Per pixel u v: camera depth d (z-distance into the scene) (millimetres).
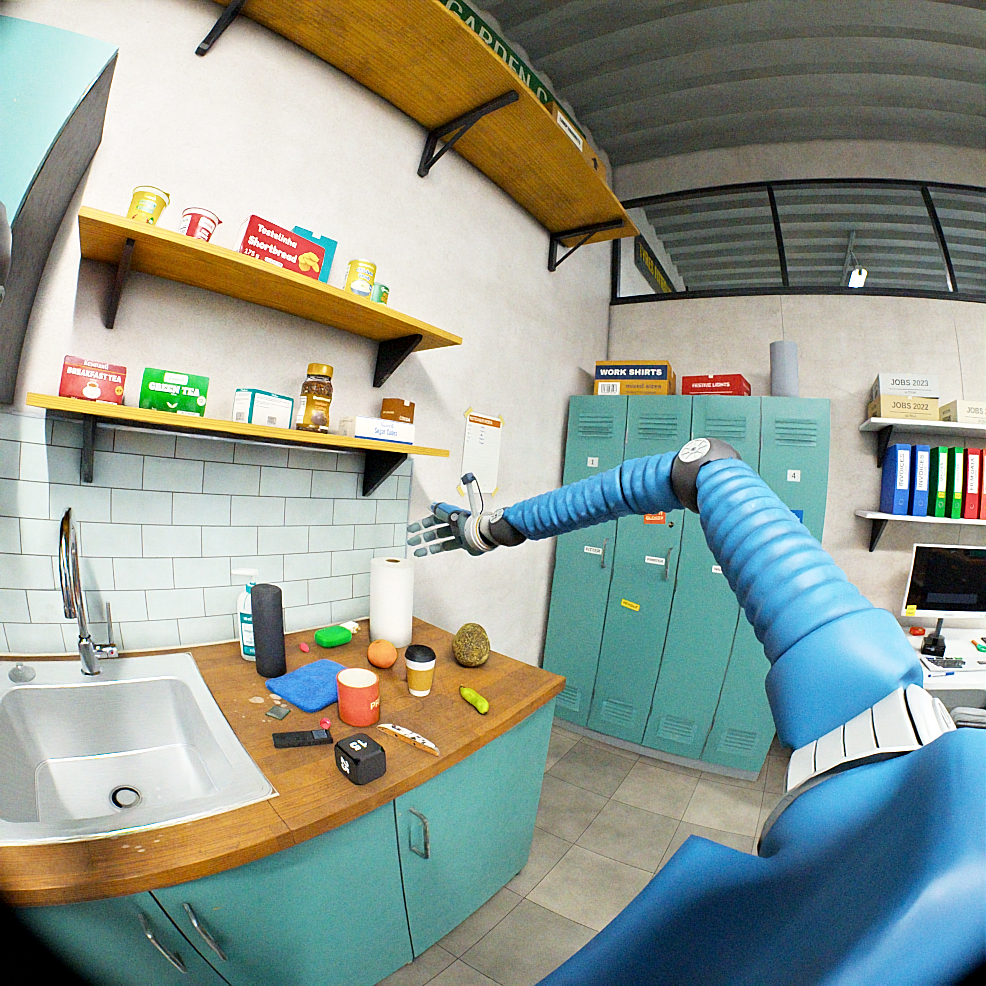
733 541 381
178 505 698
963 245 1931
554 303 1974
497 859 744
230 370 800
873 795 94
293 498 953
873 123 1411
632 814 1208
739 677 1453
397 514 1247
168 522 676
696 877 106
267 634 690
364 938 368
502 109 1079
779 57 1269
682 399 1750
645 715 1661
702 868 111
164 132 516
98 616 509
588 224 1785
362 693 609
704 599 1601
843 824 93
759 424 1547
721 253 3595
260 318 849
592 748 1718
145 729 462
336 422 1064
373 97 982
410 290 1242
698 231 3260
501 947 564
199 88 540
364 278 887
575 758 1631
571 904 749
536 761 869
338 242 1002
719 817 1114
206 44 477
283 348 912
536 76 1709
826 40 981
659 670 1681
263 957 200
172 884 159
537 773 880
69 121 210
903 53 804
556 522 707
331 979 267
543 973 468
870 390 1623
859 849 69
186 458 715
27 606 364
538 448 1914
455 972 453
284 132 781
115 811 261
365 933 374
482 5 1260
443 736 626
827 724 190
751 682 1418
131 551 596
